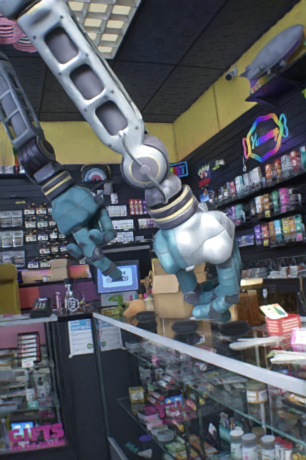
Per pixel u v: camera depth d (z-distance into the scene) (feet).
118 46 10.925
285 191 9.822
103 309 6.377
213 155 14.156
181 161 16.806
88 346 6.534
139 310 5.492
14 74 3.441
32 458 5.878
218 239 2.223
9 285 10.474
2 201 14.552
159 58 11.924
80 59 1.840
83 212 3.197
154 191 2.151
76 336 6.495
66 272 13.715
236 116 12.670
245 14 9.923
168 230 2.262
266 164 11.234
